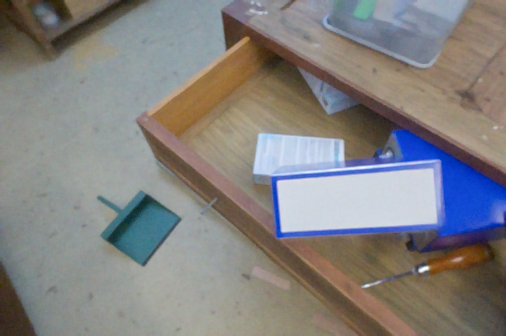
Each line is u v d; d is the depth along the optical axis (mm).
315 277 482
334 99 672
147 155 1666
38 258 1418
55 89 1896
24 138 1730
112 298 1333
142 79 1924
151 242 1442
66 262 1407
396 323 410
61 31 1943
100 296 1337
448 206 481
